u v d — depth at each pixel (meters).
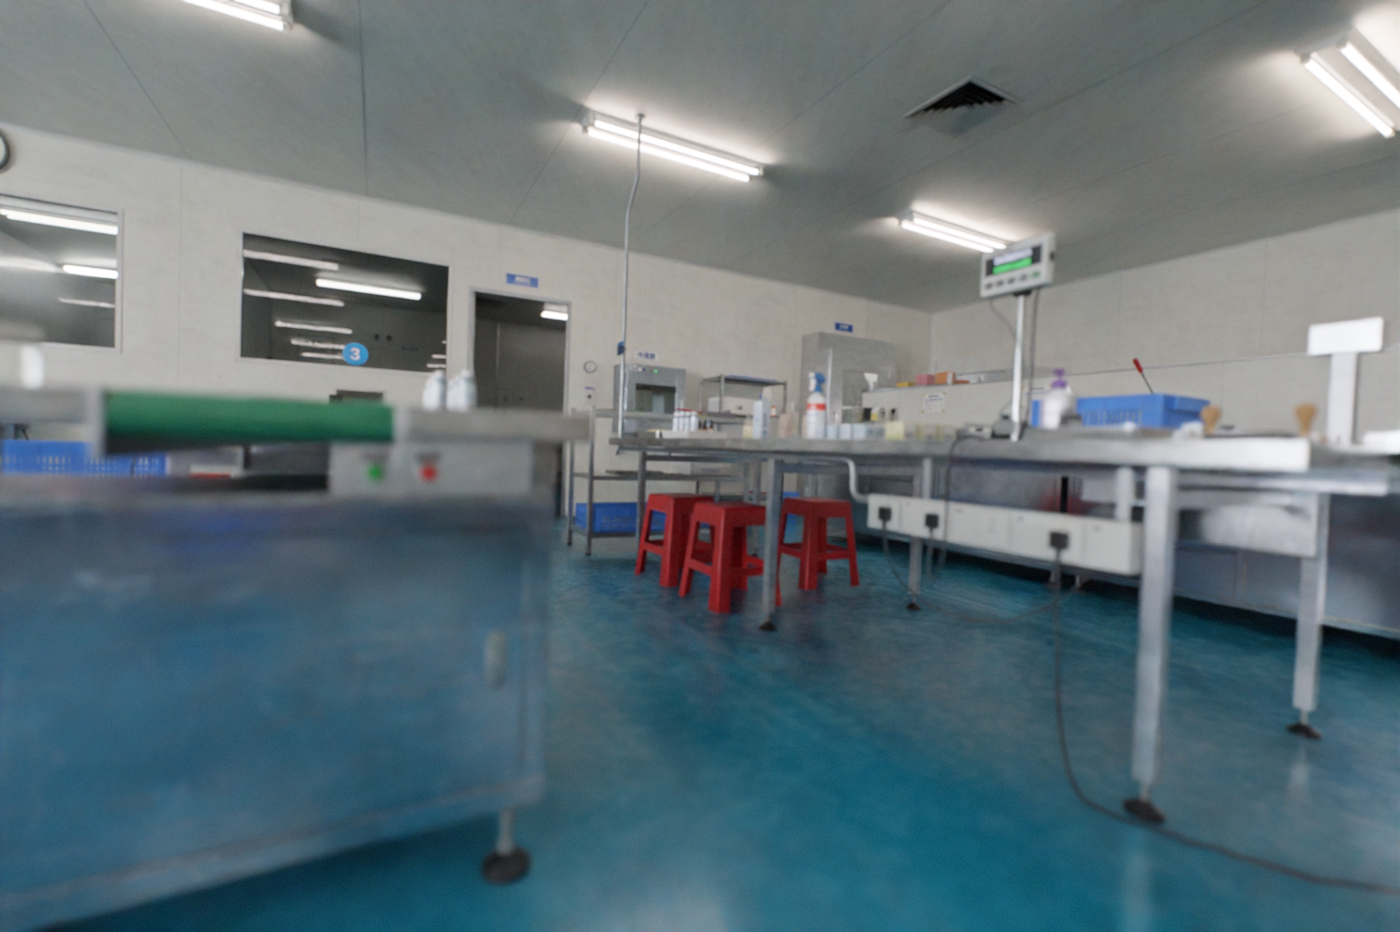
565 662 1.965
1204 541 1.635
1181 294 5.724
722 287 6.686
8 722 0.684
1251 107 3.326
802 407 7.216
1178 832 1.174
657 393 6.690
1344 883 1.019
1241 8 2.611
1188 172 4.088
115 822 0.732
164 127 3.980
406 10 2.808
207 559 0.764
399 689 0.877
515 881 0.979
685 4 2.706
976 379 6.868
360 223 4.999
